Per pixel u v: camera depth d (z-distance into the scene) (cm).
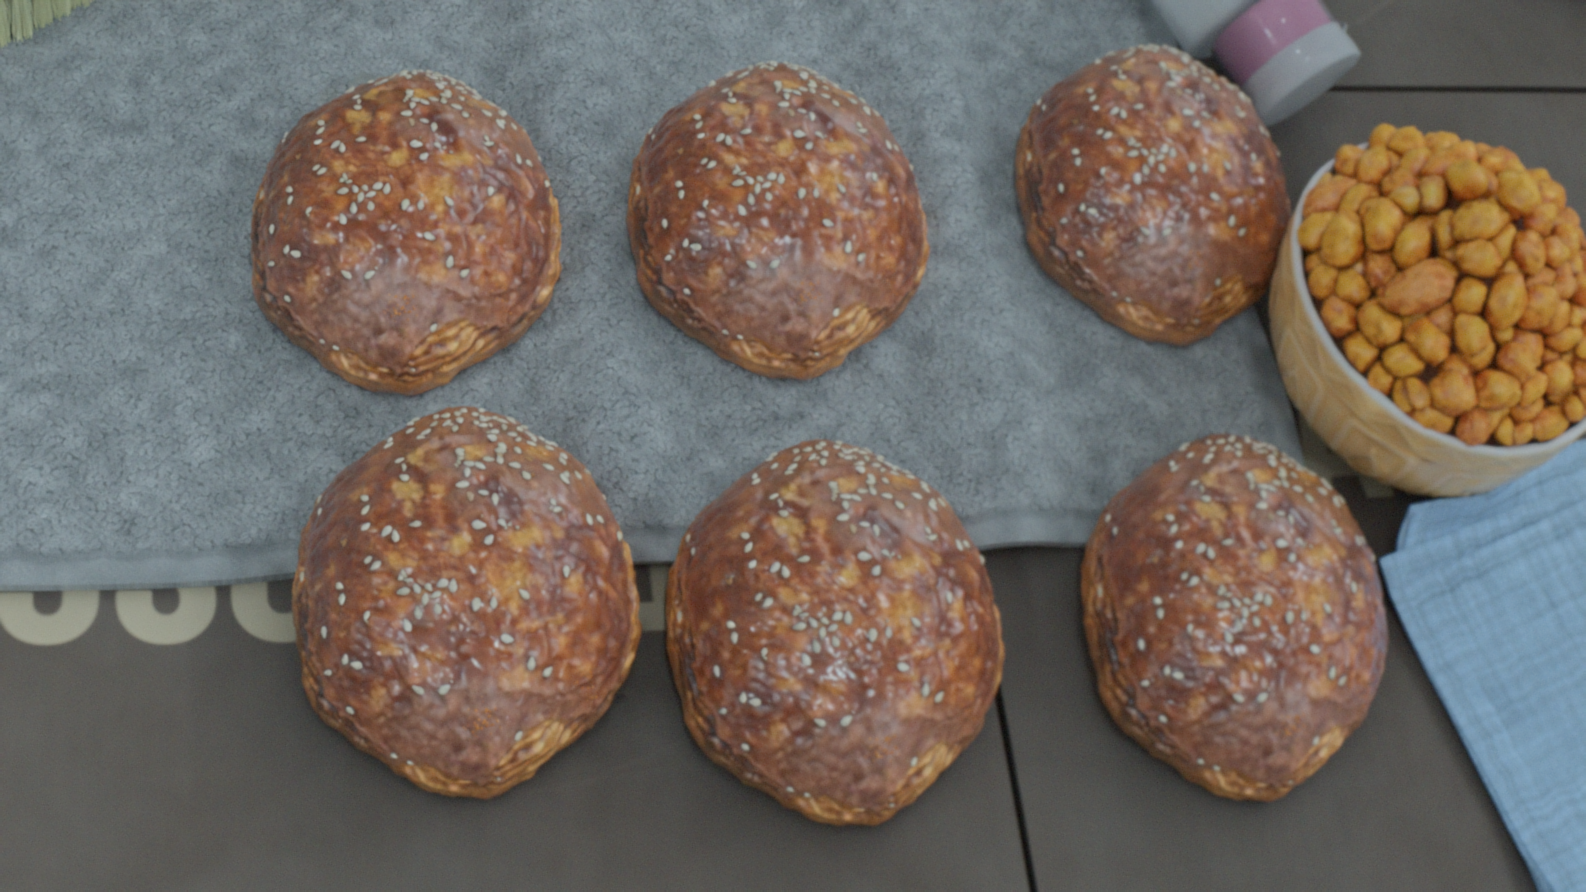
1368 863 53.3
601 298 64.0
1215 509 55.7
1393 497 60.5
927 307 64.0
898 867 53.9
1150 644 54.5
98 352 63.5
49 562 59.2
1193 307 61.8
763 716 53.6
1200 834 54.1
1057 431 61.3
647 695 57.2
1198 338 63.2
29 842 54.6
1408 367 55.5
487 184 62.2
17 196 67.0
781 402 62.4
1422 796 54.4
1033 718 56.5
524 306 62.5
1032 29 71.6
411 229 61.0
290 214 62.5
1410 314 55.5
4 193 67.1
